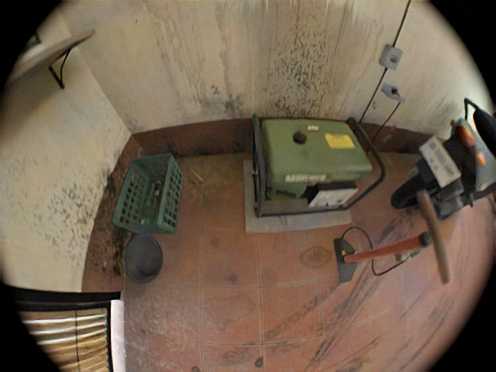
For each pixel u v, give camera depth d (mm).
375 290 574
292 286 650
